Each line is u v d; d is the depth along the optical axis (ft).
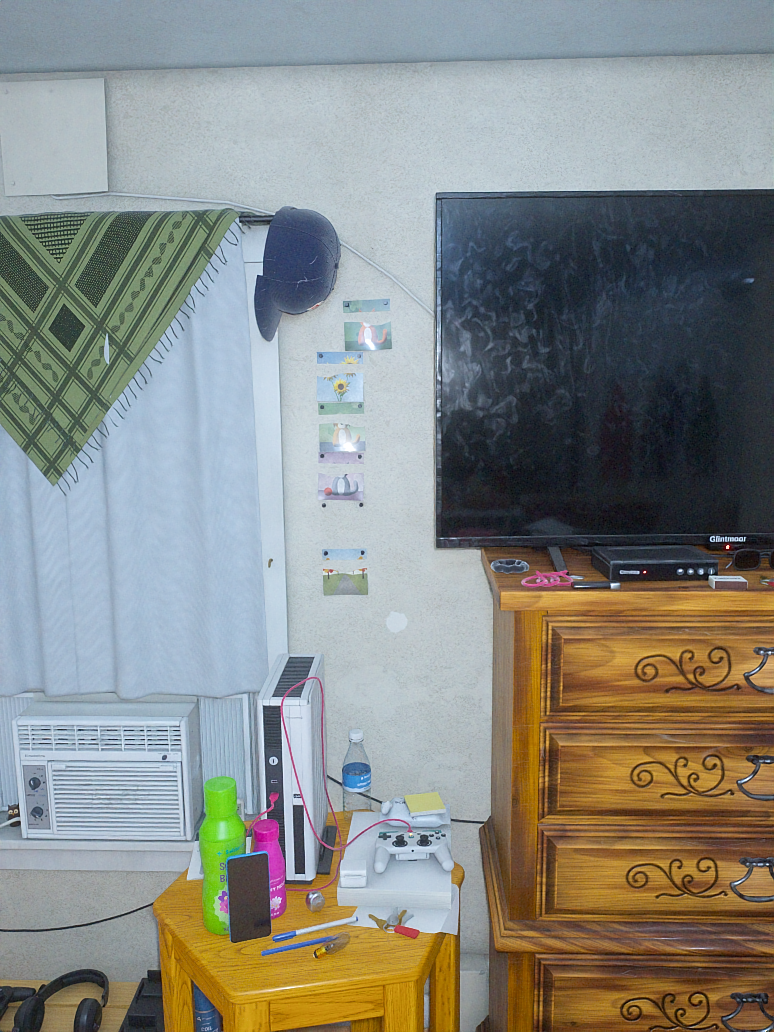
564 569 4.896
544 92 5.585
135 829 6.386
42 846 6.451
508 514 5.125
